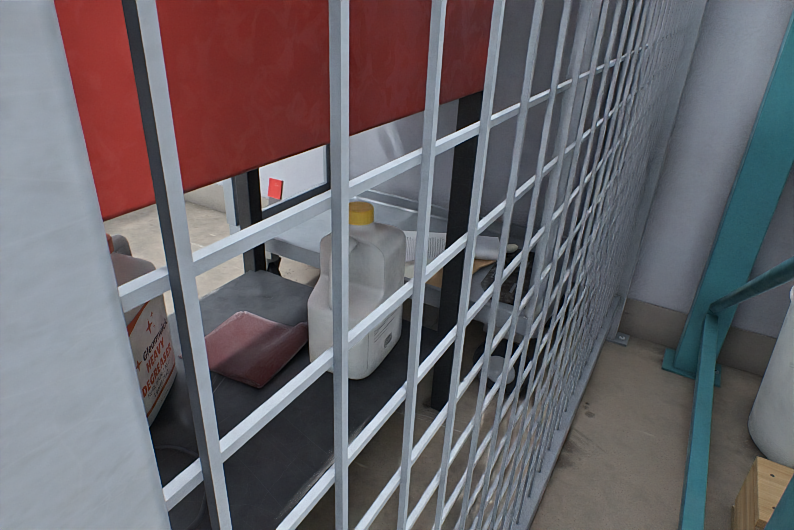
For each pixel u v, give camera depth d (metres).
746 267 1.085
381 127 1.488
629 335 1.349
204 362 0.109
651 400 1.145
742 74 1.047
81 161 0.054
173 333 0.980
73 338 0.058
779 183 1.004
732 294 0.875
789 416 0.956
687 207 1.185
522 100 0.254
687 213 1.190
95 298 0.059
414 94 0.612
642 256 1.273
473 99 0.803
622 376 1.212
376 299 0.855
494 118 0.230
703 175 1.146
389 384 0.884
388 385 0.882
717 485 0.953
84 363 0.060
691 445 0.813
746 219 1.053
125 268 0.719
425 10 0.584
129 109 0.315
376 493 0.904
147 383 0.754
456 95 0.713
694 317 1.173
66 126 0.052
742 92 1.058
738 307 1.212
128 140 0.320
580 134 0.392
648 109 0.807
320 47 0.449
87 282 0.058
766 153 0.996
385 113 0.568
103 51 0.293
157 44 0.081
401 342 0.989
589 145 0.440
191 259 0.098
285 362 0.909
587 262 0.636
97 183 0.310
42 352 0.055
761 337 1.207
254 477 0.708
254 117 0.404
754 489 0.813
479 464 0.969
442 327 0.997
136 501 0.072
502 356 1.093
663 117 1.086
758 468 0.833
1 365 0.052
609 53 0.407
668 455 1.010
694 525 0.689
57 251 0.054
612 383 1.189
